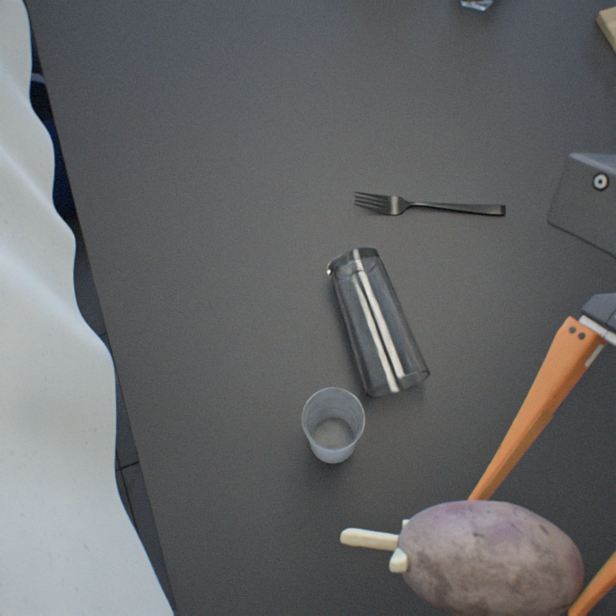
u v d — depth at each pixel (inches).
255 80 33.26
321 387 27.97
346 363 28.30
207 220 30.68
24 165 28.35
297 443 27.21
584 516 26.06
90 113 32.77
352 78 33.21
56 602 16.31
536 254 29.84
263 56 33.75
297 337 28.72
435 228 30.35
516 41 33.82
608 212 10.25
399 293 29.32
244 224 30.58
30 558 16.11
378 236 30.27
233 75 33.39
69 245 29.61
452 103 32.61
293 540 25.95
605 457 26.81
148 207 30.96
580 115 32.27
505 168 31.34
